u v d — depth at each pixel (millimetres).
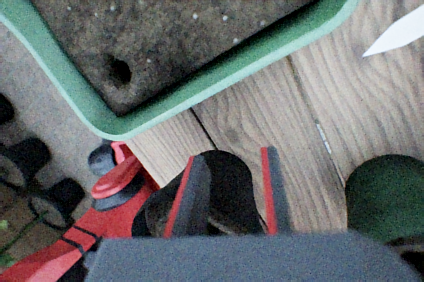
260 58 141
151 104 207
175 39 163
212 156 228
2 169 1369
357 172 206
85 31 176
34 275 375
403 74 170
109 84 190
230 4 143
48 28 189
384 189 162
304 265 65
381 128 193
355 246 65
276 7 136
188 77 197
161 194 168
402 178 163
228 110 221
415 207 131
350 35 167
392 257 69
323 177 230
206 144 246
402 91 176
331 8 125
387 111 185
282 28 151
